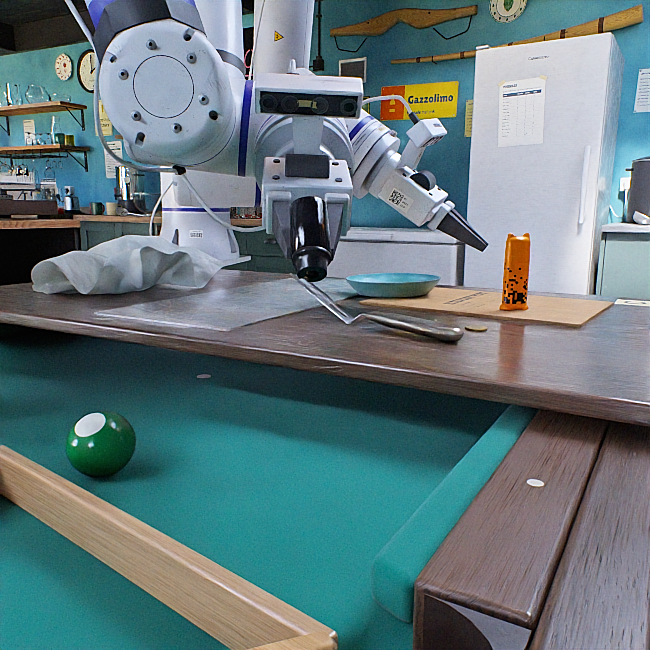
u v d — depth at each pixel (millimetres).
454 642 266
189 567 305
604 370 530
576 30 3253
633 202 2987
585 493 372
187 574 306
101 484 466
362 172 792
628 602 269
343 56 4034
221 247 1428
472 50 3554
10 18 5285
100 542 359
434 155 3835
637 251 2846
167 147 484
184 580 308
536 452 428
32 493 410
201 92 478
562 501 358
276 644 248
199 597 302
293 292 978
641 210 2944
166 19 473
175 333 670
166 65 472
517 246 788
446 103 3743
